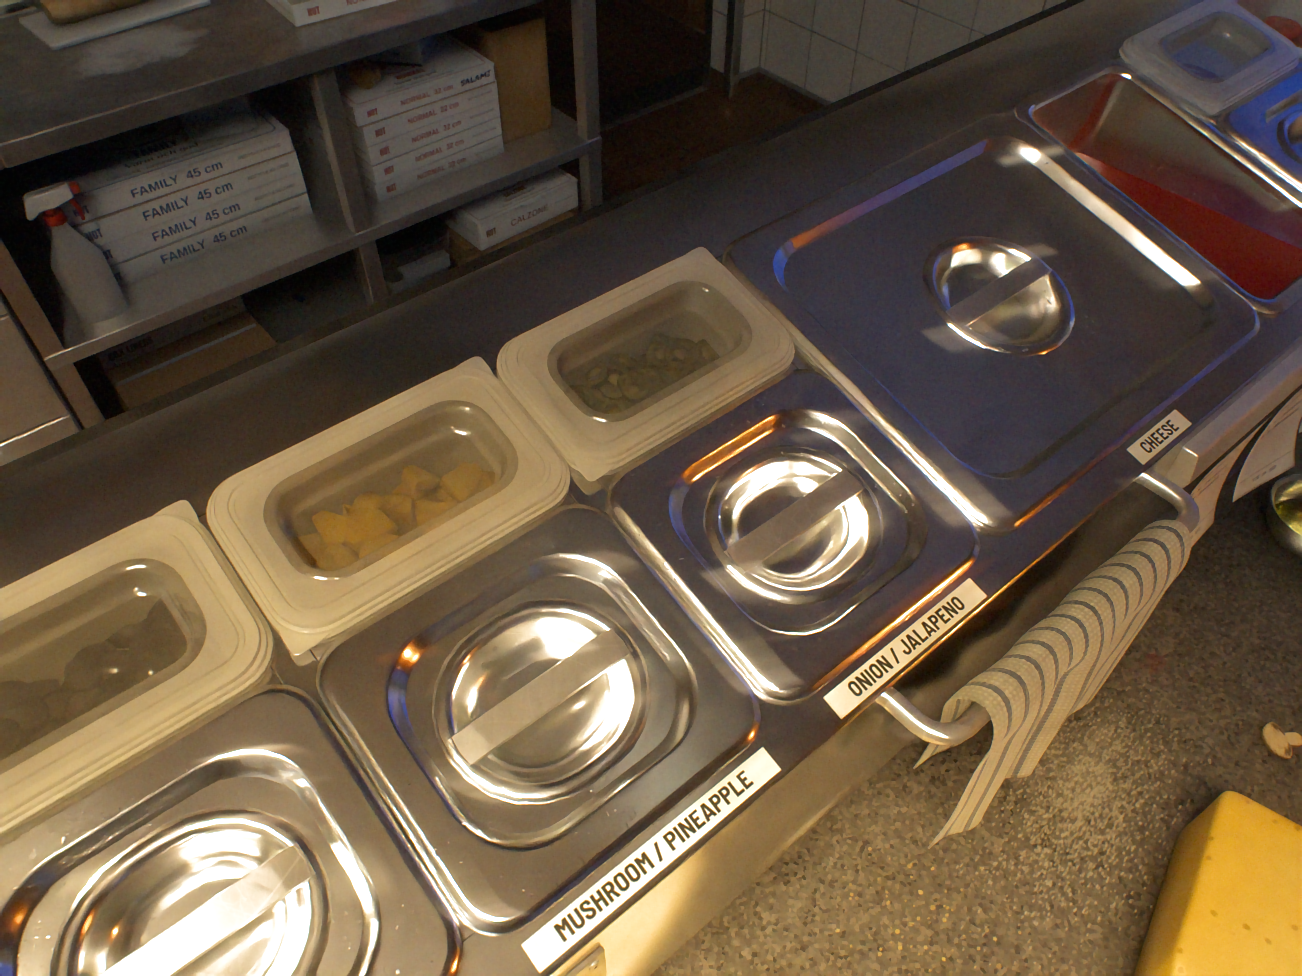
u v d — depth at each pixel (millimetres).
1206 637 916
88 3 1743
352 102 1965
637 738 471
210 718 438
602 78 3606
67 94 1599
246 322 2219
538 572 507
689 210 675
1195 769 826
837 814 798
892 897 754
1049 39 865
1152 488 636
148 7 1808
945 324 652
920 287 667
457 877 420
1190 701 870
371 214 2082
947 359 636
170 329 2148
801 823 564
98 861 408
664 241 651
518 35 2138
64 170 1829
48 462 510
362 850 419
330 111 1841
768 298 627
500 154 2255
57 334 1806
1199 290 705
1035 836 787
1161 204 845
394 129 2032
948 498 568
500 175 2192
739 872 534
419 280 2277
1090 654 566
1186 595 949
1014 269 686
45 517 485
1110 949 729
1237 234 814
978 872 767
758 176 706
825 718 493
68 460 511
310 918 408
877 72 3100
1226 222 827
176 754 427
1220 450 671
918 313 653
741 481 561
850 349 627
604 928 428
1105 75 844
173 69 1662
